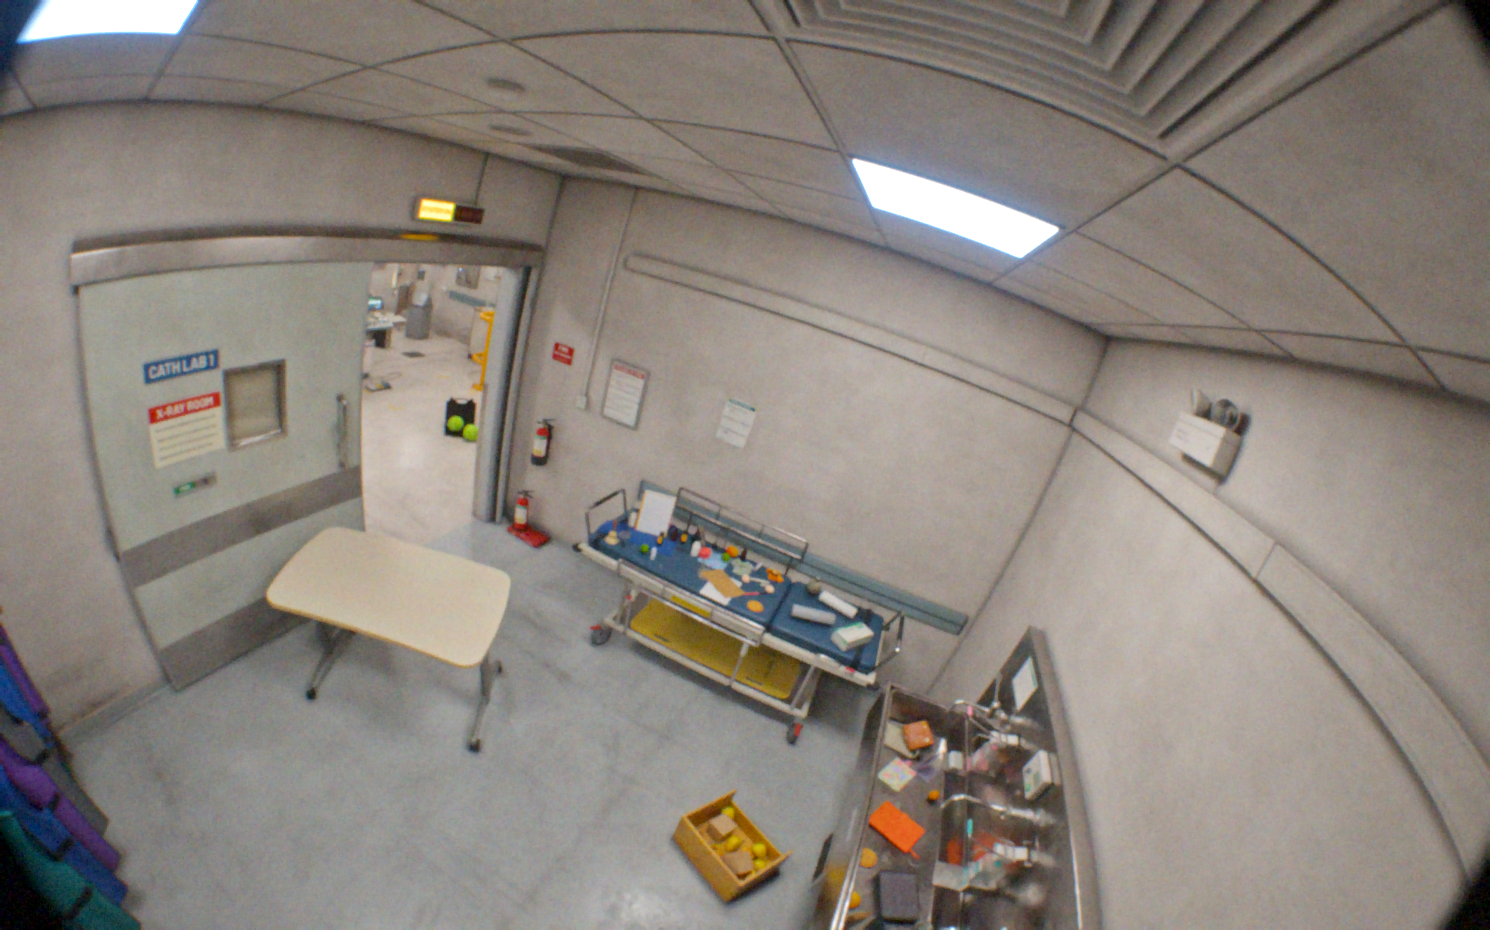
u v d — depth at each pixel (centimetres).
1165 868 64.0
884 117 81.4
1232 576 94.7
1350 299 41.2
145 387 108.1
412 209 226.4
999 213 115.4
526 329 366.5
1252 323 86.0
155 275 98.1
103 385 85.5
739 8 52.8
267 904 81.1
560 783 215.4
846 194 165.8
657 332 334.6
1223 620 91.8
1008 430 278.6
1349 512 57.3
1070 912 76.4
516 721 241.2
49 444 61.3
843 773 272.5
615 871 179.0
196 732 124.7
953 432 289.7
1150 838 75.6
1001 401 276.1
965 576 307.4
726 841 210.2
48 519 61.7
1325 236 34.5
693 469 350.6
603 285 339.1
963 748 203.3
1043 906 87.4
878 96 72.3
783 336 308.7
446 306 849.7
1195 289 91.3
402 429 494.2
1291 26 13.6
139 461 111.1
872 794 167.8
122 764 73.7
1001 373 272.4
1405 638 31.6
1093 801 107.1
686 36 65.8
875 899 138.8
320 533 210.4
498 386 360.2
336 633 220.2
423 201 225.0
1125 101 40.6
